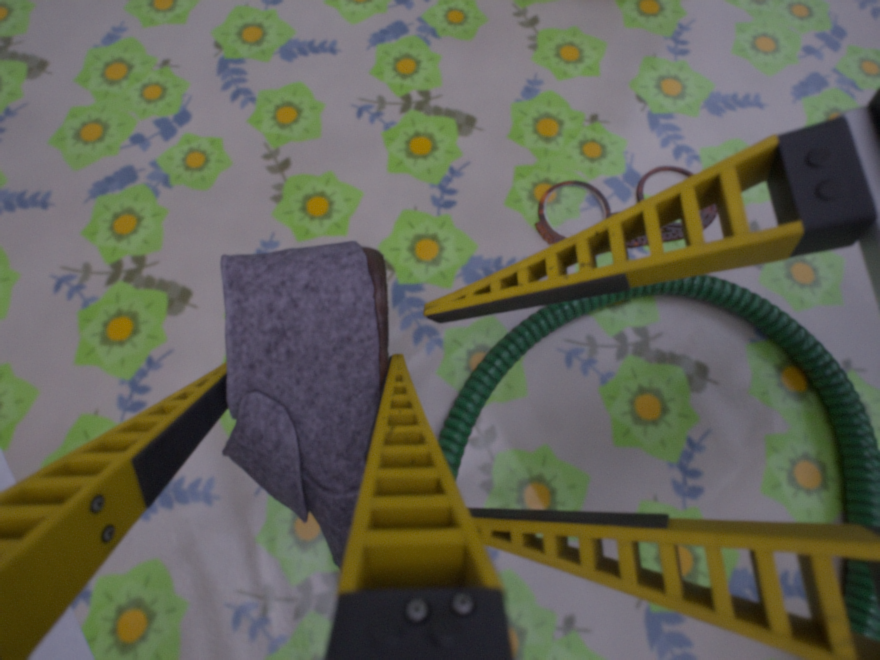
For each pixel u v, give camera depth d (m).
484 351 0.248
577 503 0.225
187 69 0.304
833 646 0.078
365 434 0.141
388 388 0.128
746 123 0.297
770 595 0.084
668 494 0.227
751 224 0.274
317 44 0.312
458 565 0.074
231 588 0.212
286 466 0.137
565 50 0.313
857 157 0.090
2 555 0.071
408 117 0.294
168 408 0.122
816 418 0.239
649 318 0.255
